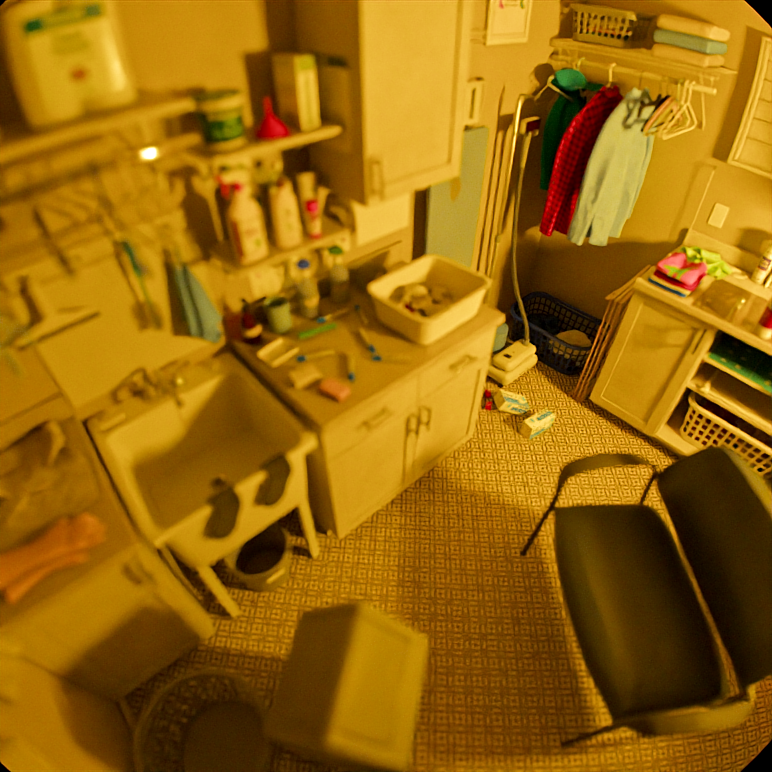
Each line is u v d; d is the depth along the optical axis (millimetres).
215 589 1653
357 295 1989
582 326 3108
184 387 1668
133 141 1203
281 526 1920
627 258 2628
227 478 1769
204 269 1562
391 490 2131
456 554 2072
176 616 1516
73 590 1089
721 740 1433
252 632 1836
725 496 1351
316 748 909
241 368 1738
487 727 1566
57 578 1087
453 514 2220
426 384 1790
